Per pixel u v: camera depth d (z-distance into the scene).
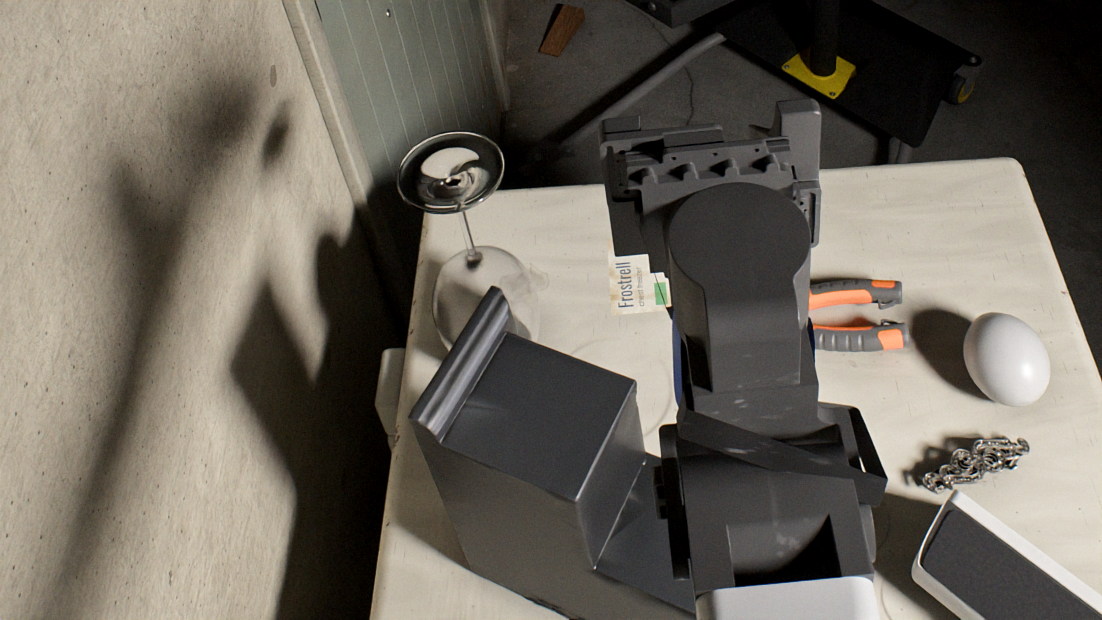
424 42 1.723
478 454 0.734
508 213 1.150
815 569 0.446
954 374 0.978
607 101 2.469
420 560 0.899
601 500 0.751
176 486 0.795
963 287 1.042
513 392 0.763
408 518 0.925
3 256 0.611
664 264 0.613
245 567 0.905
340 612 1.130
